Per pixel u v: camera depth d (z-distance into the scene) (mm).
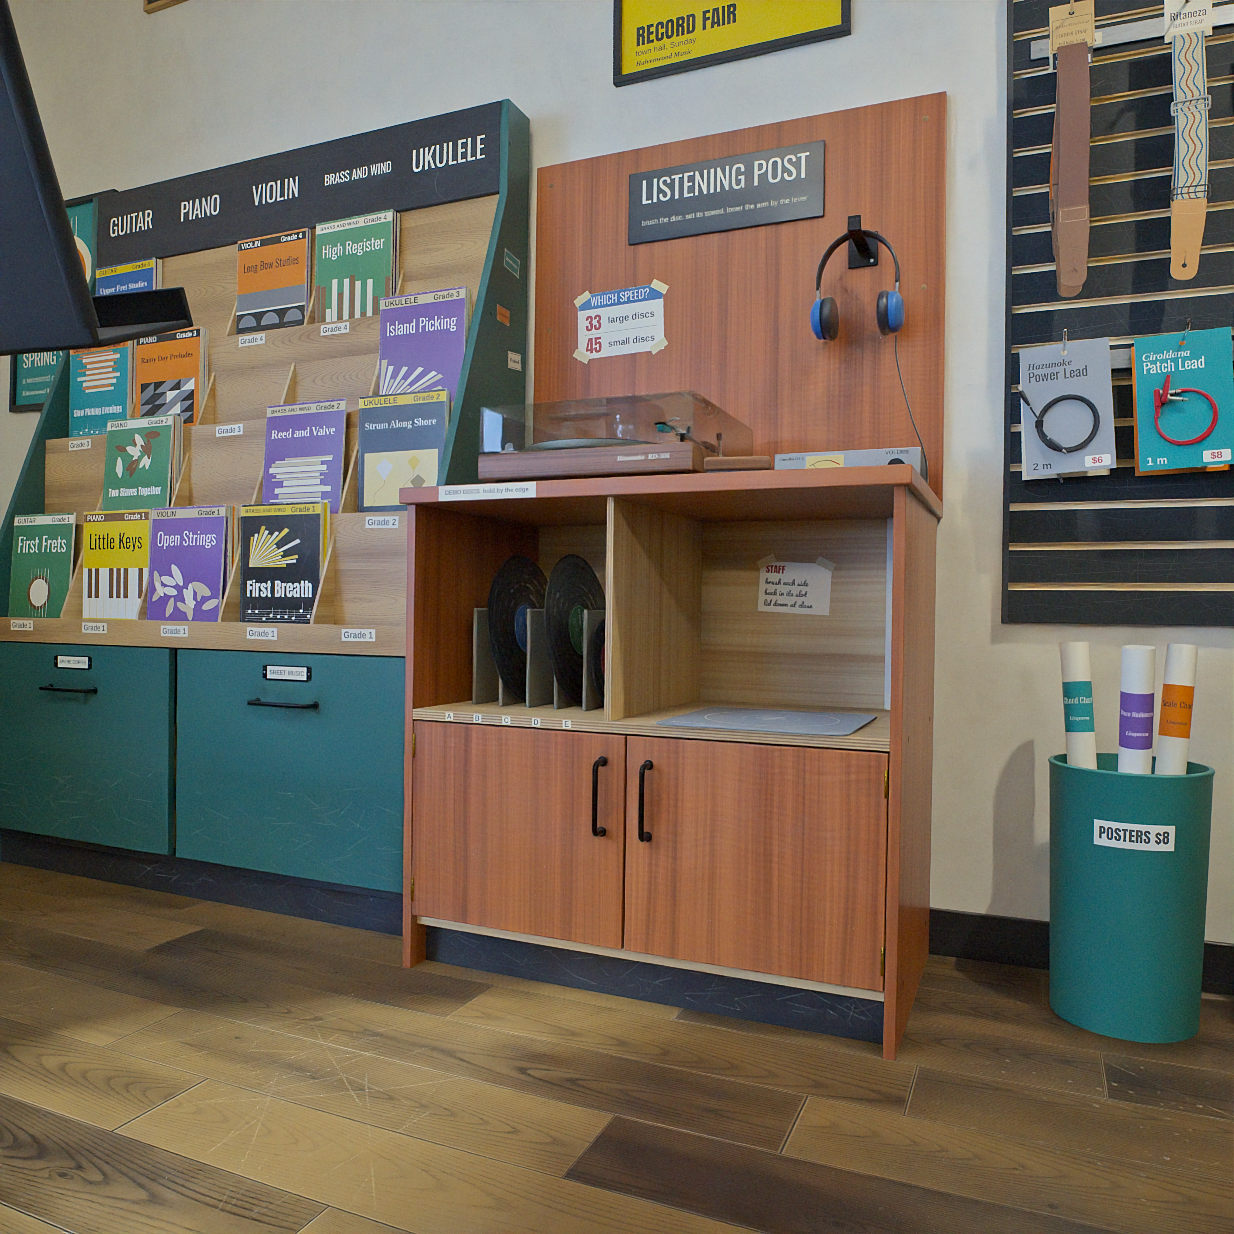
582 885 1649
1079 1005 1566
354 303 2312
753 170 2032
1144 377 1679
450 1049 1462
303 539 2084
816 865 1489
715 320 2075
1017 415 1836
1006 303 1841
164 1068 1380
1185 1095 1337
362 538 2053
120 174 2835
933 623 1862
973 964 1850
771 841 1517
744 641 2036
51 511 2564
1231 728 1711
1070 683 1698
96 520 2351
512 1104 1300
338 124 2508
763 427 2033
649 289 2135
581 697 1865
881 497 1587
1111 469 1771
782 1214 1065
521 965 1754
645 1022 1571
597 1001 1654
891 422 1928
